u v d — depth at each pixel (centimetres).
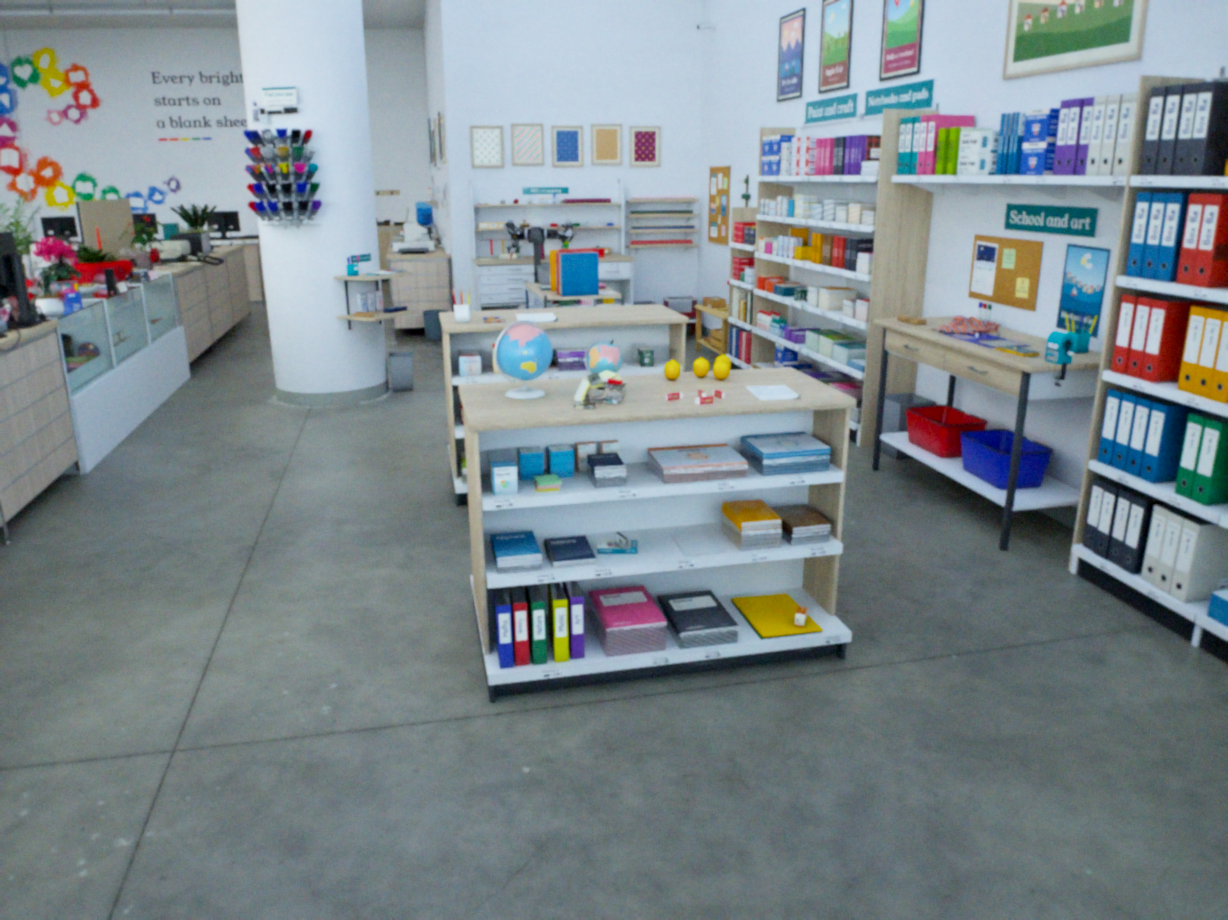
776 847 233.9
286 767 267.2
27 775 261.6
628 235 978.7
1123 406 360.3
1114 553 368.9
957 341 445.1
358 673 319.2
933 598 372.9
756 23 791.5
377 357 721.3
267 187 624.9
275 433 625.7
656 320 486.6
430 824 243.4
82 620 357.4
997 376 414.2
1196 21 349.6
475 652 333.5
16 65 1397.4
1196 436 325.5
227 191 1520.4
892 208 541.8
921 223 548.6
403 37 1509.4
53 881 220.8
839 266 598.1
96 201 798.8
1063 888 217.4
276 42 623.4
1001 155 436.7
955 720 288.1
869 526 451.0
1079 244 426.4
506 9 887.1
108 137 1456.9
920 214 546.8
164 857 230.0
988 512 468.2
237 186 1521.5
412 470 543.5
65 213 1475.4
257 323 1118.5
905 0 554.7
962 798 251.2
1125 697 298.7
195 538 441.1
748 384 330.9
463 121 909.3
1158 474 347.0
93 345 600.1
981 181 451.0
